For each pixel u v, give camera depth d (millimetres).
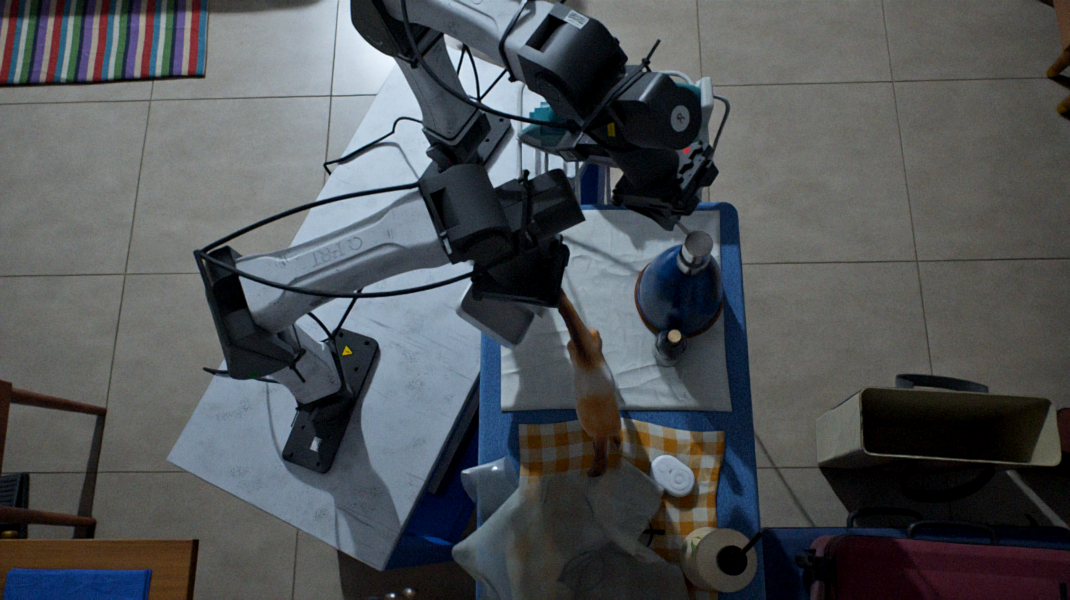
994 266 2013
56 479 1967
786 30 2217
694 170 847
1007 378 1937
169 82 2255
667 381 1102
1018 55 2167
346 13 2291
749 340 1988
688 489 1051
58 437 1995
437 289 1227
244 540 1910
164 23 2300
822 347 1976
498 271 870
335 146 2179
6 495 1916
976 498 1866
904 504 1869
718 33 2224
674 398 1095
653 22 2242
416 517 1693
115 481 1960
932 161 2095
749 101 2164
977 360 1951
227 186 2161
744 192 2094
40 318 2082
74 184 2182
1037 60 2161
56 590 1157
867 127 2129
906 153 2104
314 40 2272
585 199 1578
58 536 1930
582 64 765
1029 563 1393
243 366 793
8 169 2202
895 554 1406
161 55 2268
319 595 1869
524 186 800
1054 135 2101
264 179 2162
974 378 1940
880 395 1640
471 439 1732
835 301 2006
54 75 2264
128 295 2088
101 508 1944
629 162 841
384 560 1123
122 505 1944
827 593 1454
